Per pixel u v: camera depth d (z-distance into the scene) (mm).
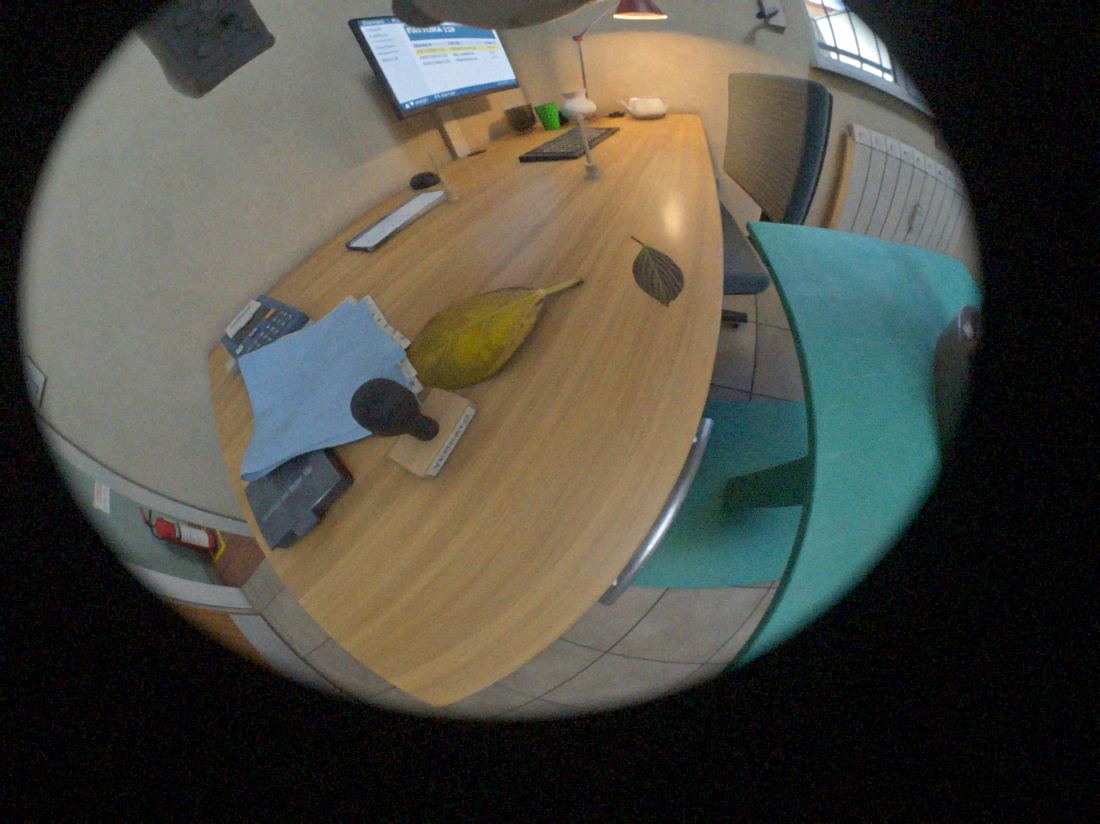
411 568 91
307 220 520
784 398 573
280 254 490
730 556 302
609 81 760
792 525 267
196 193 301
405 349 225
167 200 253
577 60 735
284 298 409
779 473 277
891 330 80
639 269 212
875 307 102
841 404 83
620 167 390
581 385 158
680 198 277
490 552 95
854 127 250
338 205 570
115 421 156
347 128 514
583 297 210
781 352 682
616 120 742
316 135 463
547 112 738
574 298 212
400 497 130
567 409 149
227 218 373
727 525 383
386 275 333
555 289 213
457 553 97
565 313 204
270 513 111
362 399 108
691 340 153
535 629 52
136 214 202
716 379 733
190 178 279
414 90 472
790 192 315
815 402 96
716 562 307
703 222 233
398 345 226
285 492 125
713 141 740
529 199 377
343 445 167
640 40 549
